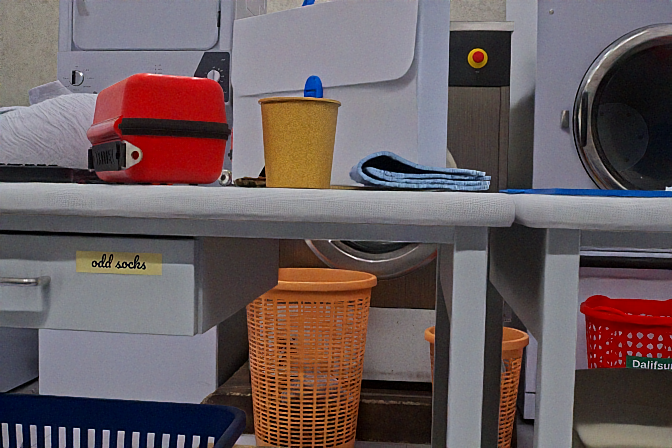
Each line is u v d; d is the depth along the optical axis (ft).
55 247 2.852
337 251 8.752
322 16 3.738
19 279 2.750
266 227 2.727
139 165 2.746
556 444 2.633
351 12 3.611
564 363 2.619
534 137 9.107
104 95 3.071
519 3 10.750
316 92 3.736
